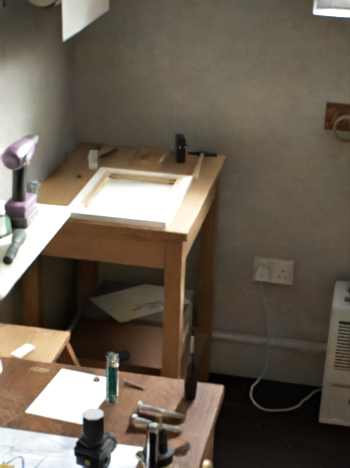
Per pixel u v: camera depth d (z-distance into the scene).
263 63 3.365
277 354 3.822
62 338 2.786
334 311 3.395
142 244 2.945
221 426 3.580
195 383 2.034
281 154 3.493
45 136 3.272
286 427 3.589
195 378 2.033
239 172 3.551
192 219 2.971
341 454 3.455
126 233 2.914
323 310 3.725
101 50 3.450
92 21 3.077
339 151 3.449
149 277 3.801
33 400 2.031
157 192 3.151
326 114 3.383
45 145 3.284
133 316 3.487
